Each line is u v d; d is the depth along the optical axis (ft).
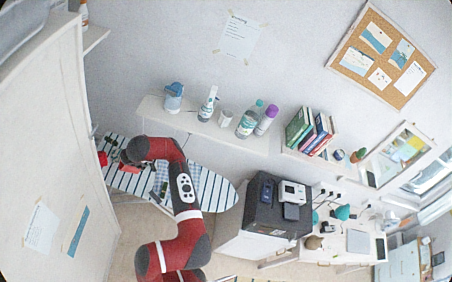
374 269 7.821
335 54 2.927
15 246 1.099
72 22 1.245
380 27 2.418
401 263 6.179
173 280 2.812
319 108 3.804
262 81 3.598
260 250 5.626
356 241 5.477
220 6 2.746
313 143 3.724
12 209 1.093
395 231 7.934
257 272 6.654
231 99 3.973
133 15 2.929
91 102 4.492
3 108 0.851
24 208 1.275
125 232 6.116
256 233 4.924
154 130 4.897
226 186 4.917
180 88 3.454
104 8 2.822
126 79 3.911
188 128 3.719
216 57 3.385
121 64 3.660
